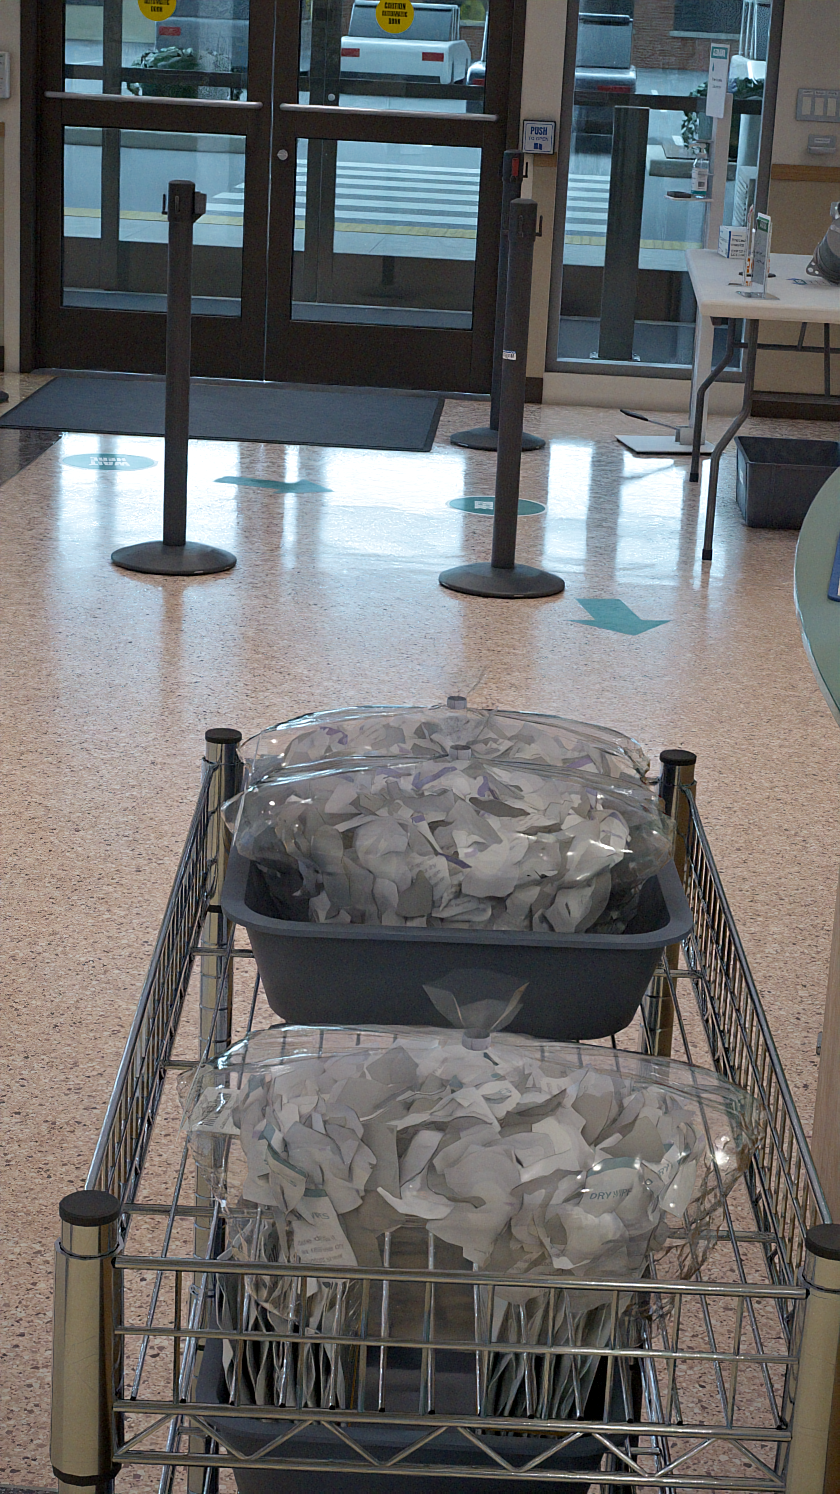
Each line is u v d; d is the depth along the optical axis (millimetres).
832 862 4589
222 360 9851
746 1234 1291
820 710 5595
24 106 9535
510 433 6505
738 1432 1108
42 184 9710
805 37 9263
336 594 6449
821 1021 3858
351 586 6545
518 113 9410
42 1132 3354
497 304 8631
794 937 4205
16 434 8486
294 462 8235
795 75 9304
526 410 9530
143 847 4483
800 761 5203
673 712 5520
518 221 6350
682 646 6099
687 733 5364
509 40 9433
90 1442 1104
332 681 5630
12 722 5196
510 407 6486
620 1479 1115
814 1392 1097
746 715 5525
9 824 4569
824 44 9265
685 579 6822
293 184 9642
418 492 7839
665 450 8721
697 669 5892
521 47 9343
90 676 5571
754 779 5065
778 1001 3928
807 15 9241
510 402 6483
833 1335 1088
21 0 9426
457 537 7209
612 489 8048
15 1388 2741
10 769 4887
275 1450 1588
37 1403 2714
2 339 9794
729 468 8527
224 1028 1840
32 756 4976
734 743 5308
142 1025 1369
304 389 9751
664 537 7353
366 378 9830
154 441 8486
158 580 6503
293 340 9809
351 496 7723
